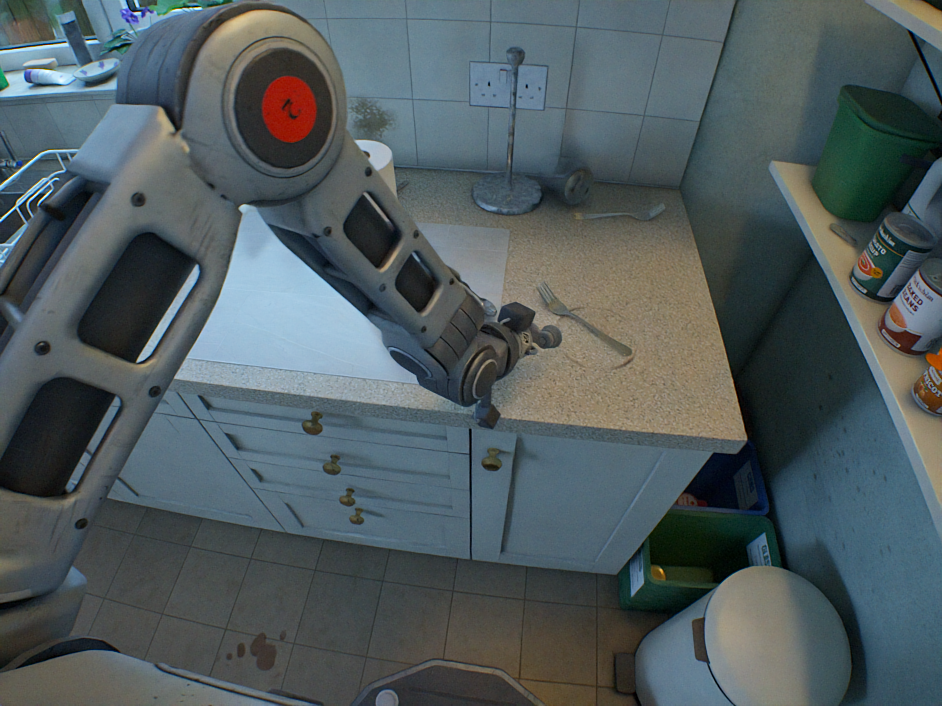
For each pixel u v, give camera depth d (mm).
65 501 202
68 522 203
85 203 231
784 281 1195
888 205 836
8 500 180
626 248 904
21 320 189
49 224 220
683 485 833
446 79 931
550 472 865
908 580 711
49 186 1060
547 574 1380
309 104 232
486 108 966
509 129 904
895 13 561
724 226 1104
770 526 1125
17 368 173
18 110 1053
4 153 1152
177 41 197
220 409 840
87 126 1077
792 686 729
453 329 434
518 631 1280
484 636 1271
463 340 444
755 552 1164
